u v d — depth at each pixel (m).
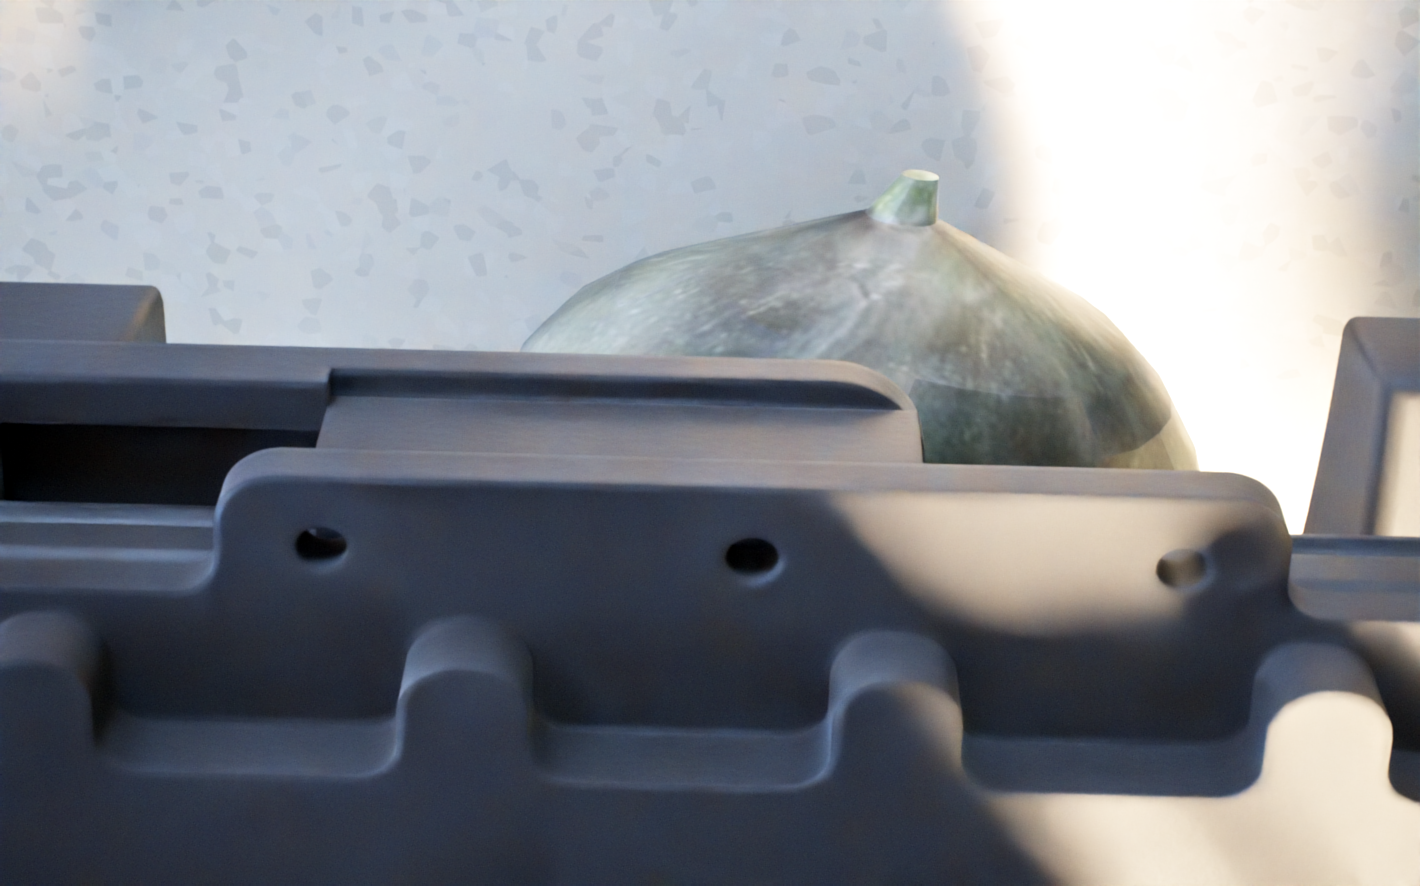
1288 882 0.181
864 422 0.188
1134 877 0.181
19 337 0.194
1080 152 0.285
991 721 0.183
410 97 0.296
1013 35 0.282
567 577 0.180
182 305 0.311
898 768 0.178
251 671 0.182
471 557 0.179
